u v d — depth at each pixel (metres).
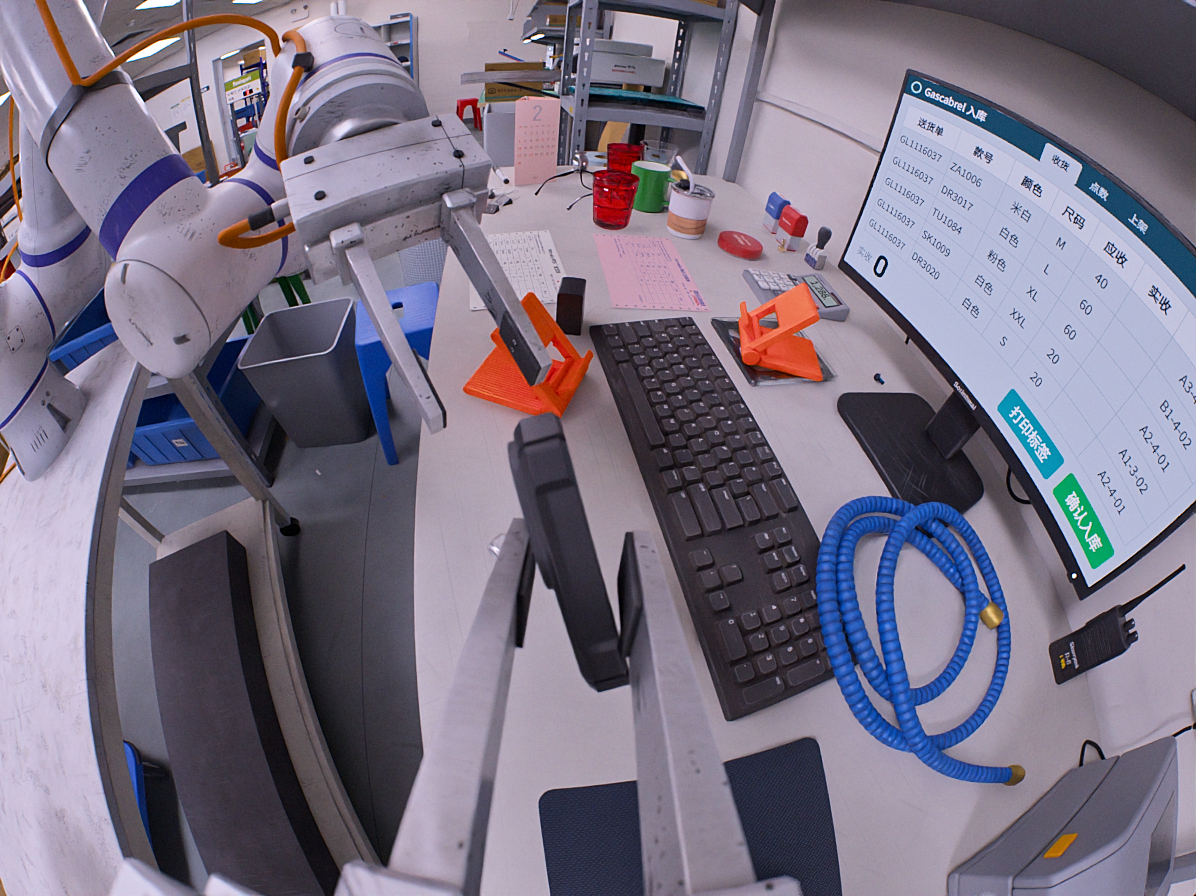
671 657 0.080
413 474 1.307
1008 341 0.297
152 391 0.777
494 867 0.186
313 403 1.161
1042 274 0.236
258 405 1.267
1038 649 0.282
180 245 0.158
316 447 1.328
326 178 0.159
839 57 0.555
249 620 0.717
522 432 0.106
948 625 0.312
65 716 0.122
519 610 0.096
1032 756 0.203
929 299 0.391
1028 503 0.375
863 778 0.229
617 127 1.556
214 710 0.519
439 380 0.452
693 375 0.461
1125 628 0.176
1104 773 0.108
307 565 1.067
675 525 0.356
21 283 0.174
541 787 0.229
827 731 0.258
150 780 0.494
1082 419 0.221
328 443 1.325
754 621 0.299
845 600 0.289
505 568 0.101
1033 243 0.235
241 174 0.208
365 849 0.501
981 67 0.280
